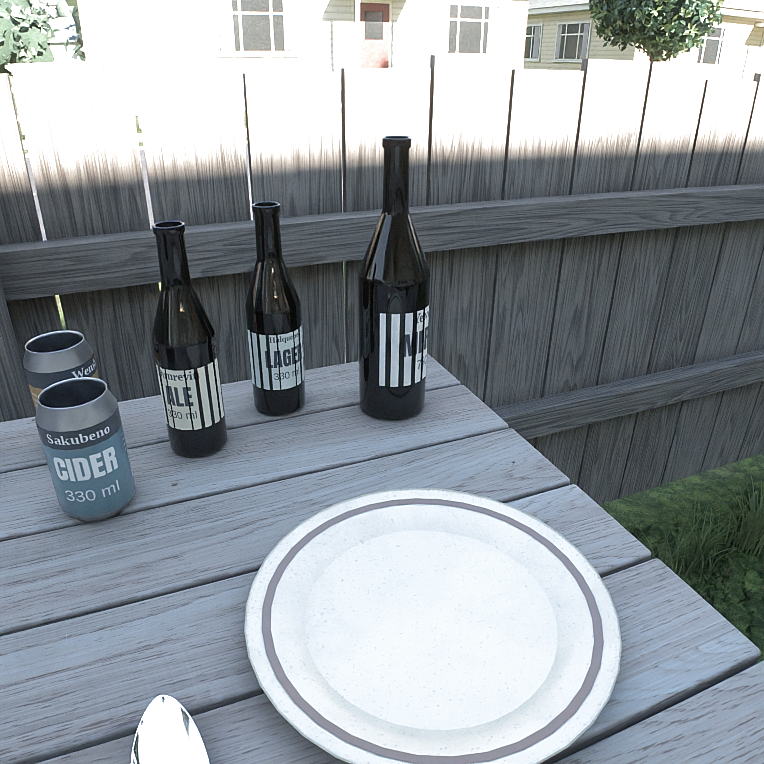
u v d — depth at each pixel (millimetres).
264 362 672
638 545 518
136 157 891
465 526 522
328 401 736
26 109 812
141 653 419
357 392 756
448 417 705
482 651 418
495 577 480
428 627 436
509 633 432
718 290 1488
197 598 464
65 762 348
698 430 1699
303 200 1012
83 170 871
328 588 467
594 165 1198
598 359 1428
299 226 982
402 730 361
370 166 1031
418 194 1085
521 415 1346
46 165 850
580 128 1151
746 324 1586
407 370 668
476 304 1231
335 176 1016
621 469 1638
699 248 1403
